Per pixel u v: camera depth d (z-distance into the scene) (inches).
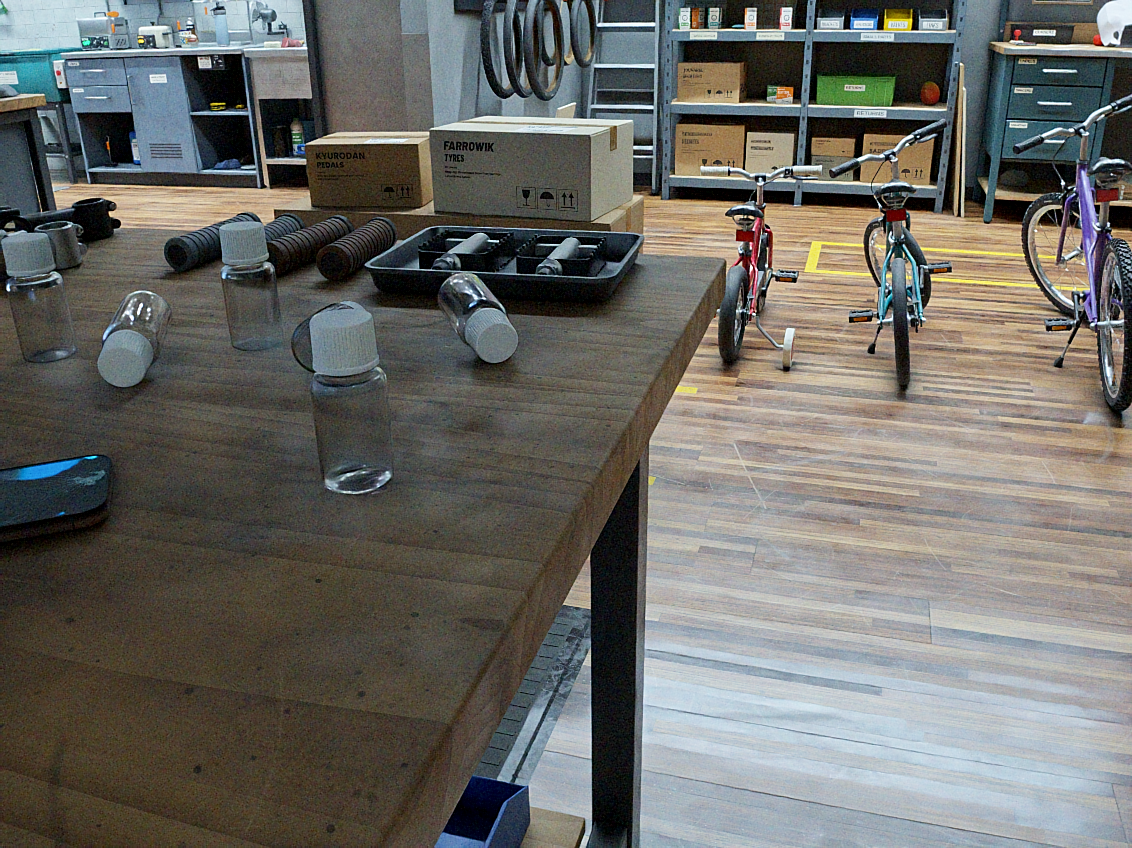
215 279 34.79
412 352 27.01
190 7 260.58
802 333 133.88
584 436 21.61
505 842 39.23
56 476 19.32
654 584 76.80
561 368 25.63
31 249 25.63
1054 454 97.22
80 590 16.09
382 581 16.28
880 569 78.15
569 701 64.01
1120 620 70.80
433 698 13.50
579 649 69.17
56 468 19.77
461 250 34.03
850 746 59.51
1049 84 185.03
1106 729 60.09
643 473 37.13
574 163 86.14
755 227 132.23
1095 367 120.16
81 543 17.54
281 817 11.48
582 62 197.46
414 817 12.07
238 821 11.42
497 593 15.91
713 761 58.62
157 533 17.86
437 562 16.82
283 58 232.85
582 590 76.18
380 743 12.67
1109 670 65.48
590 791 56.54
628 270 34.87
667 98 216.50
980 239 185.62
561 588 17.89
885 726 61.09
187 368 26.13
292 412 23.15
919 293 114.78
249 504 18.87
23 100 126.05
